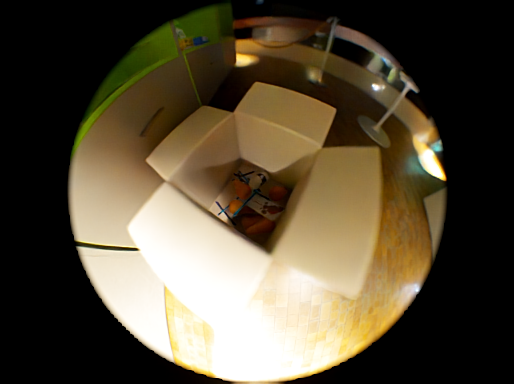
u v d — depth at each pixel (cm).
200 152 32.5
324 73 155.6
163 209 21.7
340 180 21.2
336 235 16.3
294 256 18.1
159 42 22.6
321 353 23.9
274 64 157.8
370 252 11.9
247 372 20.3
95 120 11.1
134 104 22.2
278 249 20.2
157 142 38.0
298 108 31.2
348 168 21.4
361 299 35.1
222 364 22.3
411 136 99.4
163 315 29.8
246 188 48.9
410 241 43.1
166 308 34.1
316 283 41.7
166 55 30.8
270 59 181.0
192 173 33.7
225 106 89.1
